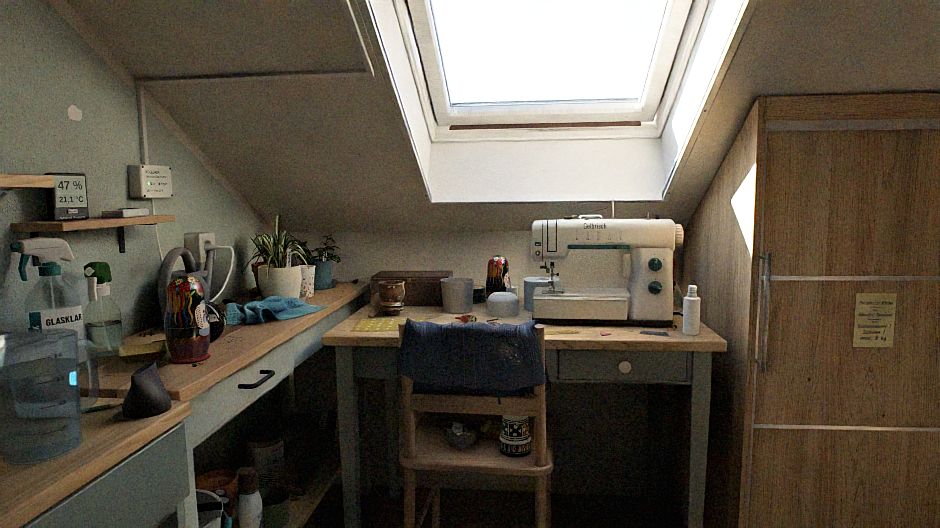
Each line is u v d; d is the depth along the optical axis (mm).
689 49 1553
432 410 1449
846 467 1460
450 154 1988
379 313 1817
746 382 1412
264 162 1714
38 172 1103
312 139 1594
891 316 1405
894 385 1424
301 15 1182
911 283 1392
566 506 2073
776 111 1333
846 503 1471
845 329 1421
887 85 1295
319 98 1428
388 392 2096
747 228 1405
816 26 1149
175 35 1246
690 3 1473
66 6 1167
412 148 1614
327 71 1329
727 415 1544
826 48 1202
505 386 1364
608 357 1499
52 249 1032
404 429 1469
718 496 1613
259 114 1498
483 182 1932
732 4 1244
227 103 1460
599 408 2115
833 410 1447
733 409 1499
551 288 1685
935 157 1354
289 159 1693
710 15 1397
